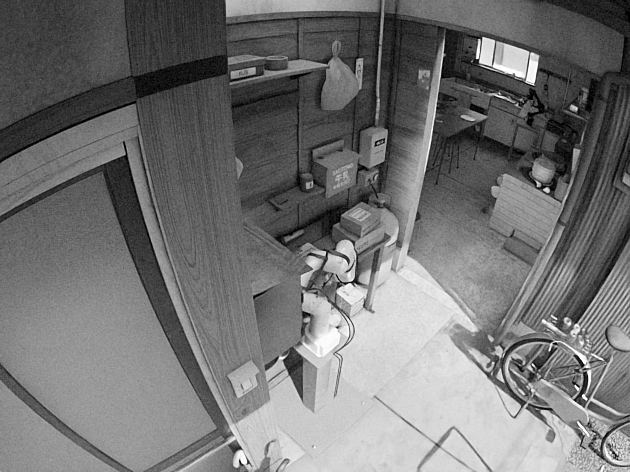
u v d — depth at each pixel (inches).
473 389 80.82
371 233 81.22
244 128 63.93
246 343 31.40
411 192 97.98
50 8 9.30
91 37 11.62
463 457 65.73
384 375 86.35
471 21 61.01
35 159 12.45
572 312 69.49
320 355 59.23
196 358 28.06
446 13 64.36
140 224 19.79
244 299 28.15
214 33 15.79
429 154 188.98
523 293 77.37
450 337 95.08
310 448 70.20
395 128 92.55
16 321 14.97
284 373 87.07
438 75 78.07
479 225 137.82
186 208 20.27
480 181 167.49
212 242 22.99
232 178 21.63
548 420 69.04
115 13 11.76
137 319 22.05
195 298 24.26
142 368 24.37
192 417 32.46
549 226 113.74
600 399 63.83
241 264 25.96
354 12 65.57
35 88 10.87
